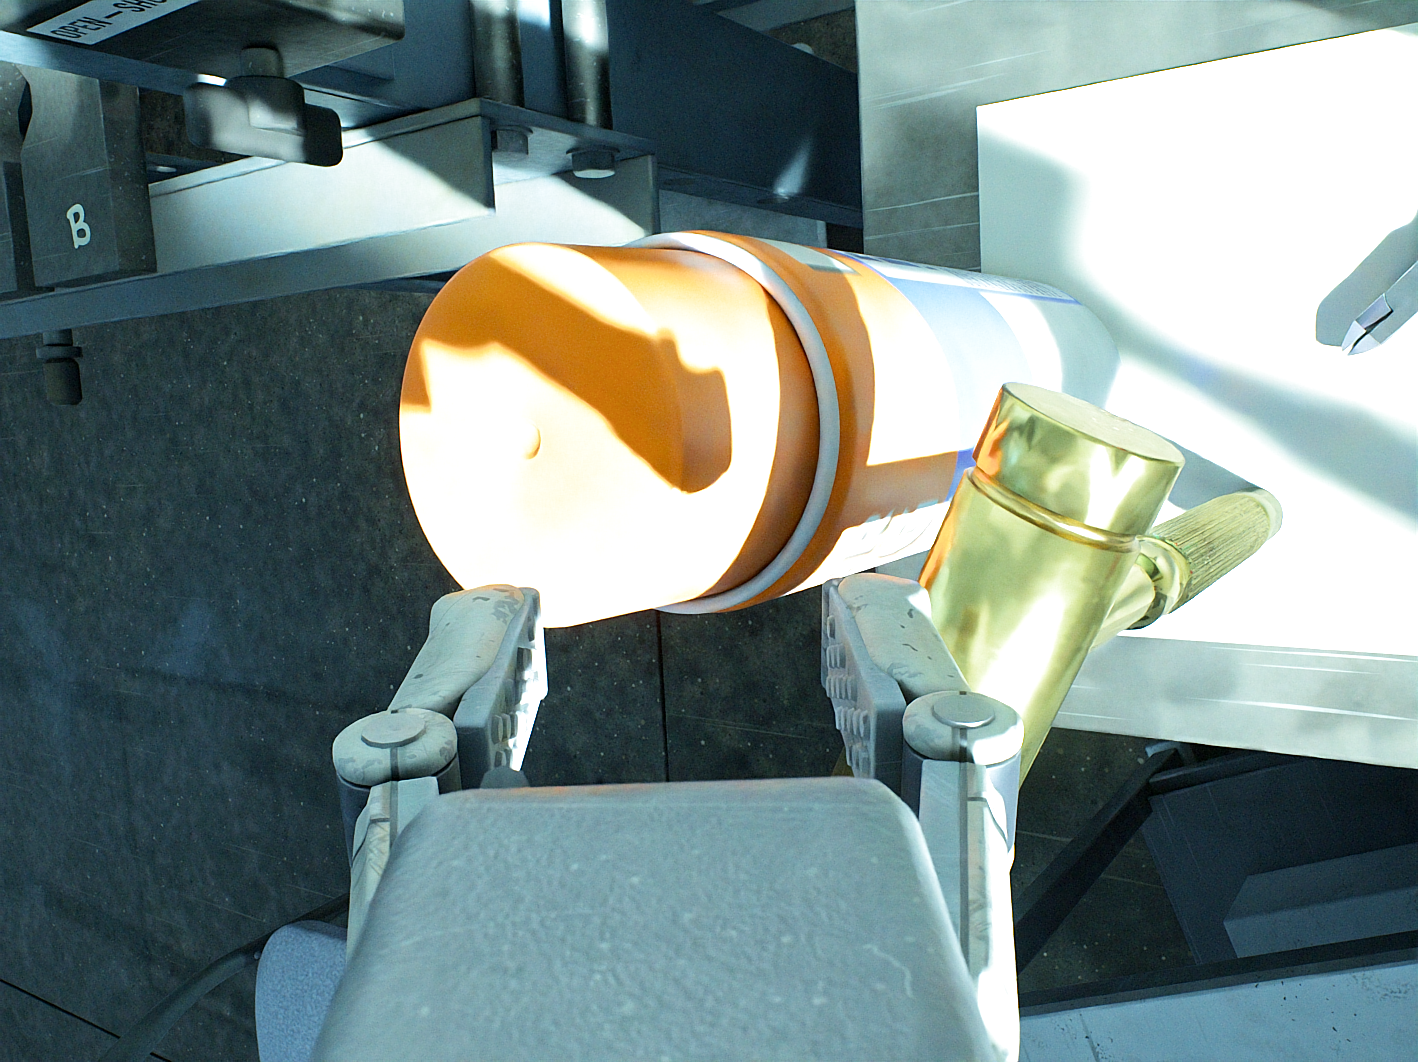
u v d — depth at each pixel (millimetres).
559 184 704
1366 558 360
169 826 2413
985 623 167
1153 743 1181
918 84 423
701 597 254
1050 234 402
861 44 433
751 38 839
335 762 113
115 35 408
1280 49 356
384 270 799
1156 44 376
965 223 419
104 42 415
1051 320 350
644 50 738
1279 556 374
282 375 2024
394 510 1904
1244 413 374
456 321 221
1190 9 369
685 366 199
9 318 1091
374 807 105
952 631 170
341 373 1936
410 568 1900
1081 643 170
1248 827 1007
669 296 206
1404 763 362
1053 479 159
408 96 584
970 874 94
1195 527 288
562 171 703
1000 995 84
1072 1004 622
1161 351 386
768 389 217
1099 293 395
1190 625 392
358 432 1930
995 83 407
